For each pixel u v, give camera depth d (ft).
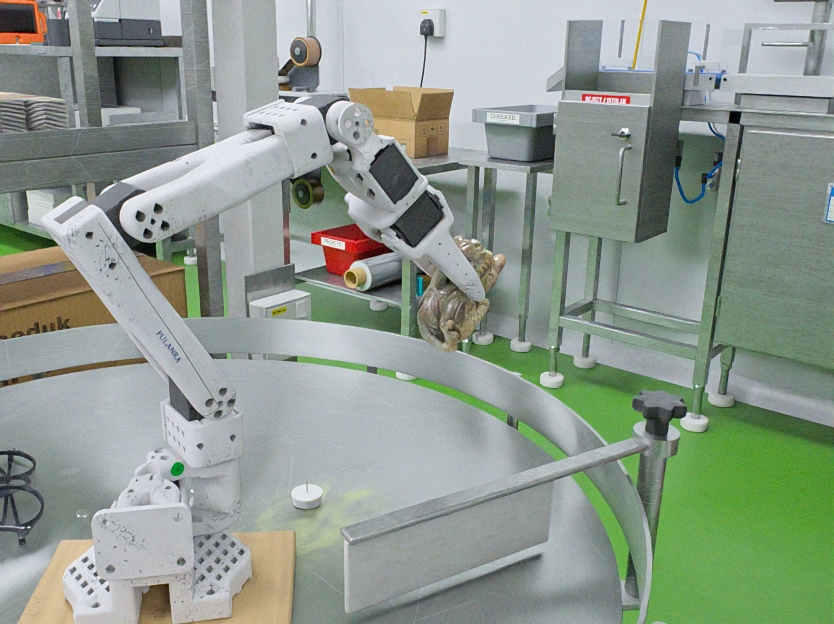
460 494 1.716
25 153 2.950
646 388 7.641
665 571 4.967
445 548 1.714
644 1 7.099
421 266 1.975
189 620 1.532
